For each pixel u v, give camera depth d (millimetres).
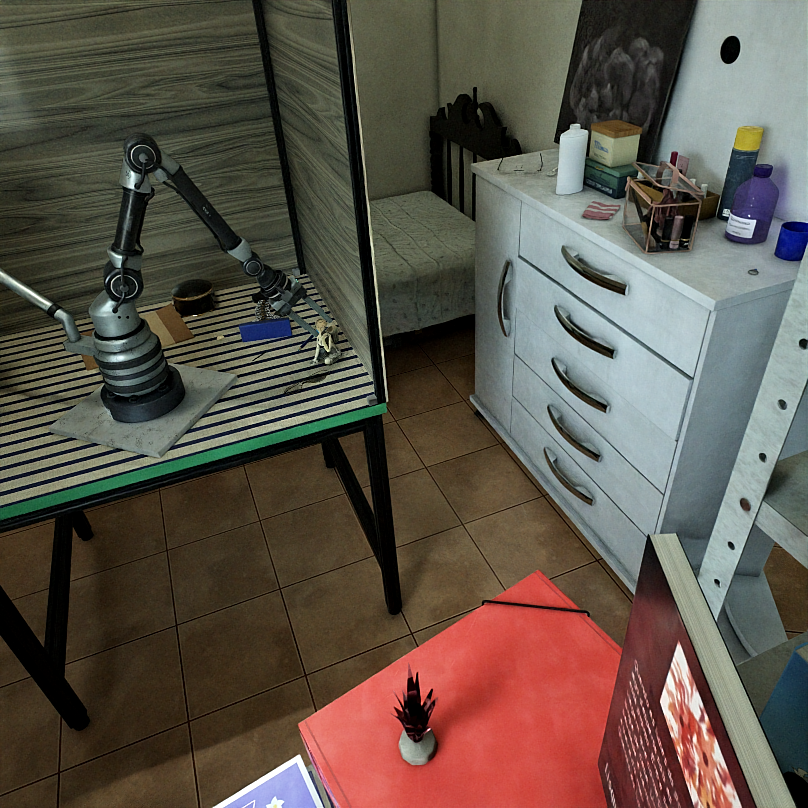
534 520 2199
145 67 1596
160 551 2184
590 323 1725
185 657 1854
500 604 580
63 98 1570
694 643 268
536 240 1882
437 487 2355
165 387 1437
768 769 228
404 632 1878
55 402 1532
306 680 1775
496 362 2378
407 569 2062
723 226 1581
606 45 1952
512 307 2139
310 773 728
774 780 225
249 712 1711
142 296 1902
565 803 448
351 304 1528
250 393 1515
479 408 2611
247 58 1666
